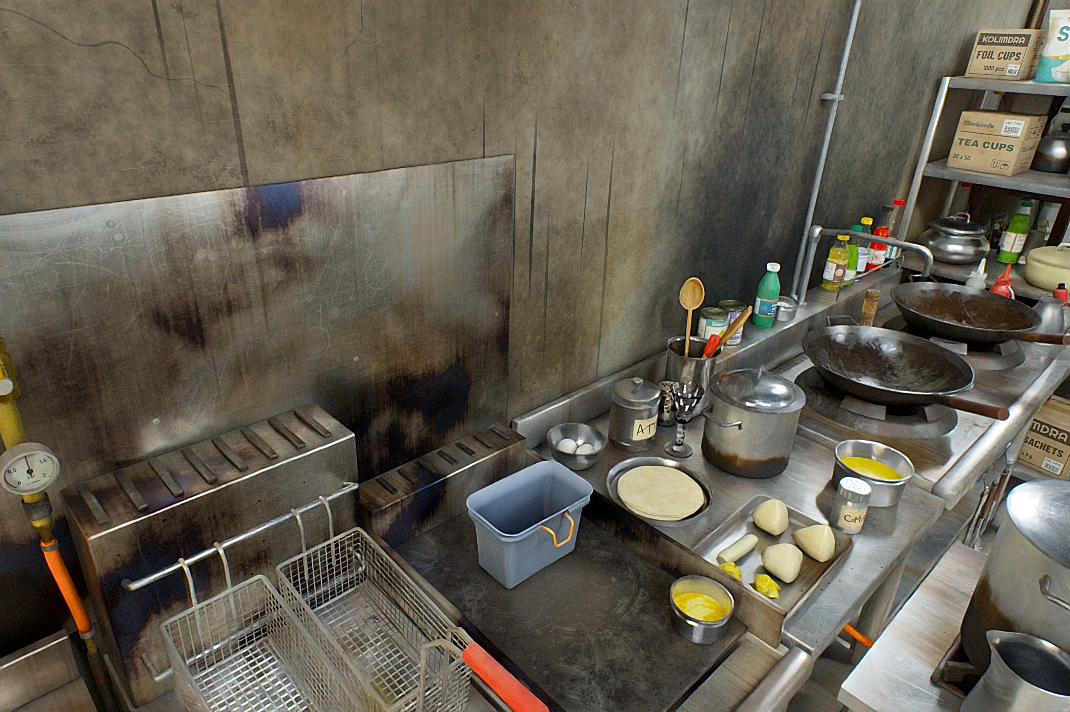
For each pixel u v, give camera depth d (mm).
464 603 1178
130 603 924
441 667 985
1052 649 1018
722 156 1788
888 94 2348
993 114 2543
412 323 1264
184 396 1018
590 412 1715
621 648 1109
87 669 1067
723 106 1715
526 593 1204
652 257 1726
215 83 911
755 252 2087
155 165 895
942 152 2902
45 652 983
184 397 1019
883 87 2303
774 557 1256
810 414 1798
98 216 867
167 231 927
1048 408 2743
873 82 2239
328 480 1079
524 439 1457
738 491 1490
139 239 907
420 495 1295
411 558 1269
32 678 984
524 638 1118
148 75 857
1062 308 2220
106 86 832
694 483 1483
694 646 1119
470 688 1033
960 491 1517
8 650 974
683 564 1231
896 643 1247
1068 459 2651
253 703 1031
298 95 989
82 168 843
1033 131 2524
